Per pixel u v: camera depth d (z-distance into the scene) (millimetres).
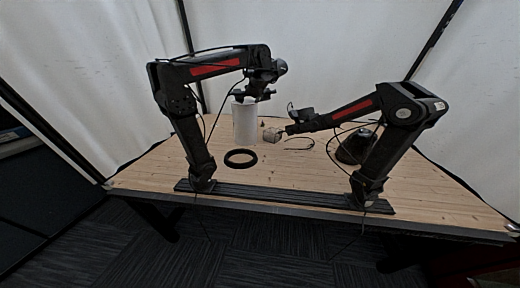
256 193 532
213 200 527
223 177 623
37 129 405
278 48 953
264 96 583
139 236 1050
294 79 1039
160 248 988
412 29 817
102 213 1194
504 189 504
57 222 964
